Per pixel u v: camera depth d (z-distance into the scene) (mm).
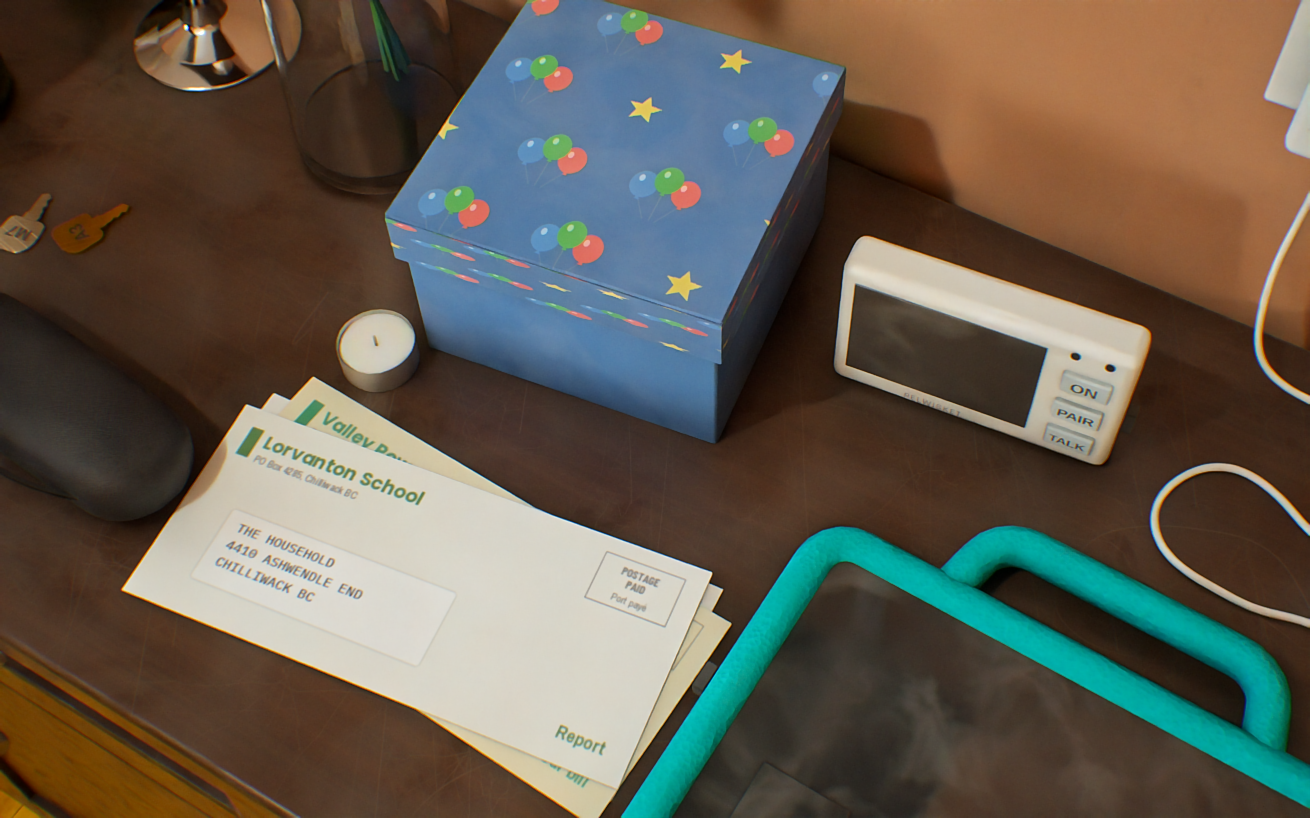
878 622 660
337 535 705
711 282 659
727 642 674
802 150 701
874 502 712
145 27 895
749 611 682
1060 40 722
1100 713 635
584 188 691
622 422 740
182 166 839
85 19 907
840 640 655
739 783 621
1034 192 802
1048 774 621
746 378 750
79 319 782
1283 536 698
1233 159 719
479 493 716
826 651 653
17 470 732
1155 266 795
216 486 721
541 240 674
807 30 803
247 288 791
